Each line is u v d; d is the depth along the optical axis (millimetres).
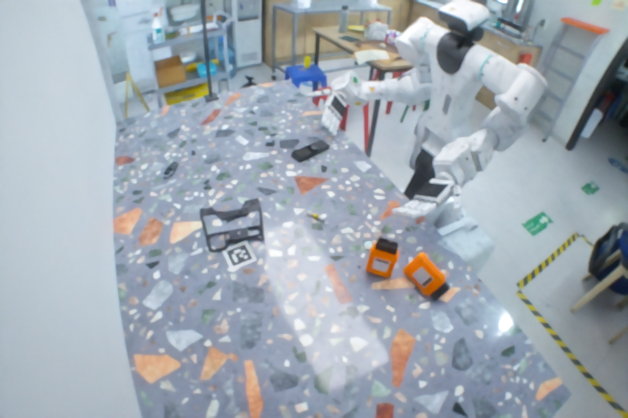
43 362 278
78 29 740
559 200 2339
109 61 2912
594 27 2224
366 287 751
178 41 1866
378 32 2272
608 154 3135
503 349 649
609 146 3309
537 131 3184
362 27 2531
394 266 734
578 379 1306
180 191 925
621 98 3851
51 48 525
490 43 2929
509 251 1911
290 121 1233
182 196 912
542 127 3207
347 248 827
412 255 825
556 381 585
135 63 2773
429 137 1140
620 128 3869
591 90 2513
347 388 586
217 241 809
